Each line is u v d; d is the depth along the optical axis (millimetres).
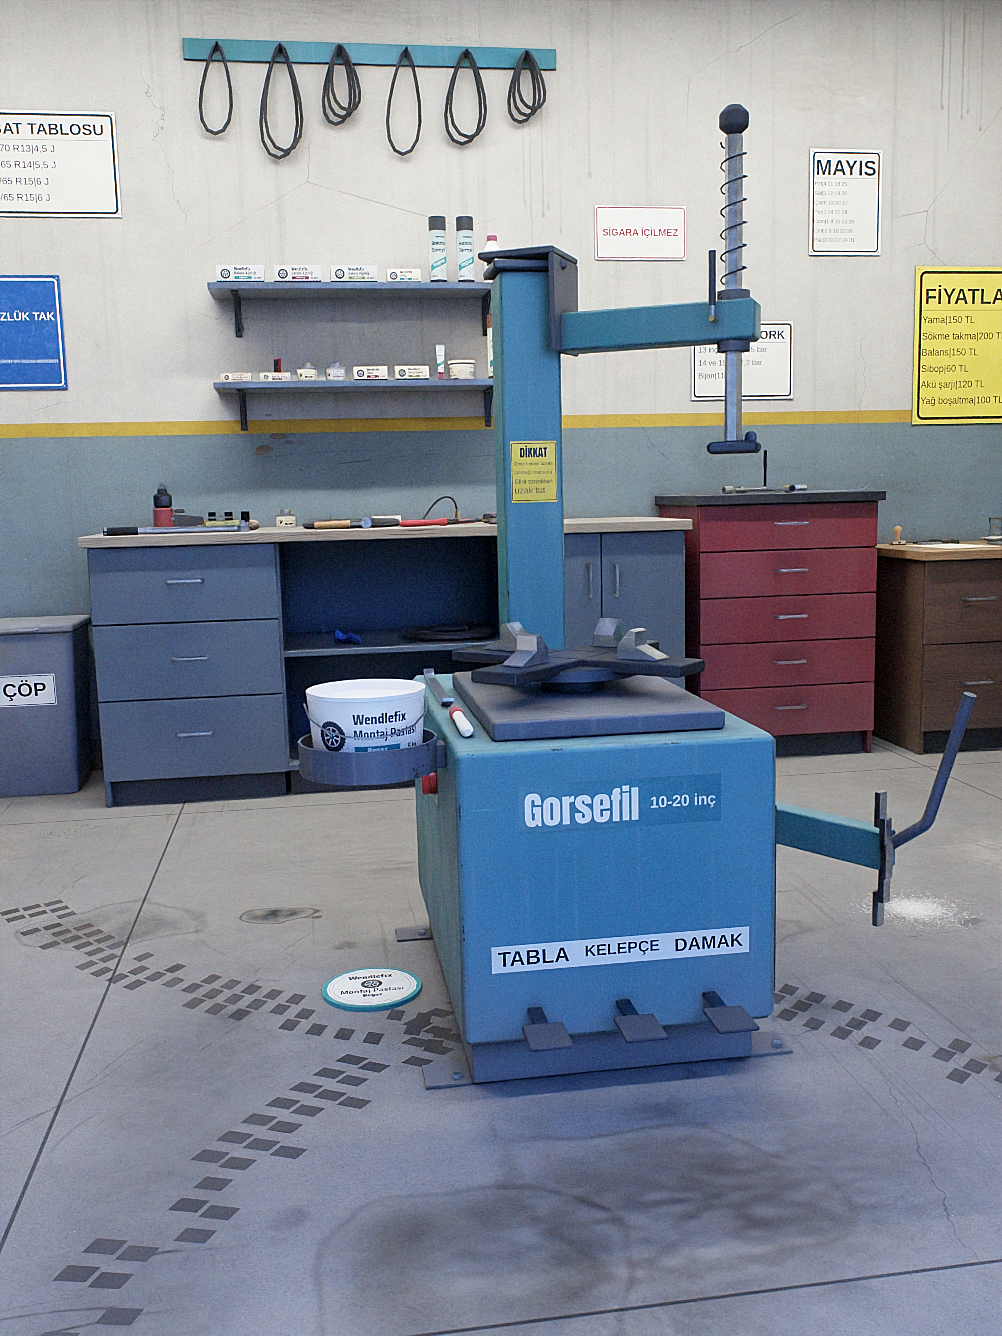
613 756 1955
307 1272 1582
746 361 4751
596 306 4636
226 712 4019
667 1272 1564
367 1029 2299
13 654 4113
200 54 4281
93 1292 1553
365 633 4540
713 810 1994
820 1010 2332
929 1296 1505
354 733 1952
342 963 2627
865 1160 1811
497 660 2335
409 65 4400
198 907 3013
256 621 3992
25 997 2489
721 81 4590
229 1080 2111
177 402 4449
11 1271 1600
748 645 4395
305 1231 1671
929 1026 2251
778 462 4835
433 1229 1668
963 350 4882
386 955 2667
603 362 4671
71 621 4211
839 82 4660
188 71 4297
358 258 4476
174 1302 1530
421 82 4424
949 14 4689
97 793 4223
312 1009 2395
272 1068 2151
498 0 4425
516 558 2613
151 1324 1490
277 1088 2078
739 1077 2075
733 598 4365
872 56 4666
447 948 2189
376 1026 2311
